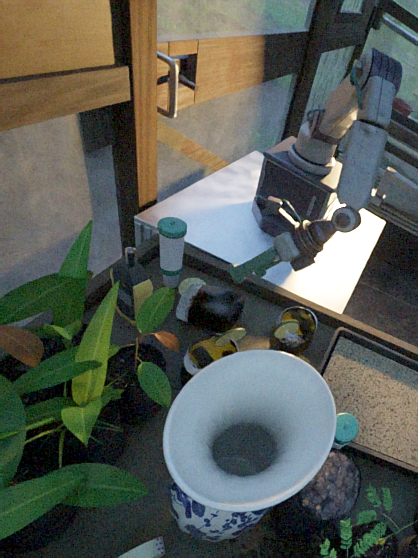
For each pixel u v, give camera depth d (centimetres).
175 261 64.0
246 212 96.0
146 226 78.6
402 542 49.6
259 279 77.6
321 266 95.9
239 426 51.4
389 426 67.3
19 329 31.4
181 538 46.3
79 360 36.7
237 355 36.8
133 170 78.4
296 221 95.6
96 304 60.9
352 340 77.7
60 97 54.1
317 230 56.8
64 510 38.2
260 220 92.8
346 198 55.5
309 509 40.3
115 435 42.4
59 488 30.1
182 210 85.2
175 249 61.8
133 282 53.5
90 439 39.1
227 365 36.1
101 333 37.4
